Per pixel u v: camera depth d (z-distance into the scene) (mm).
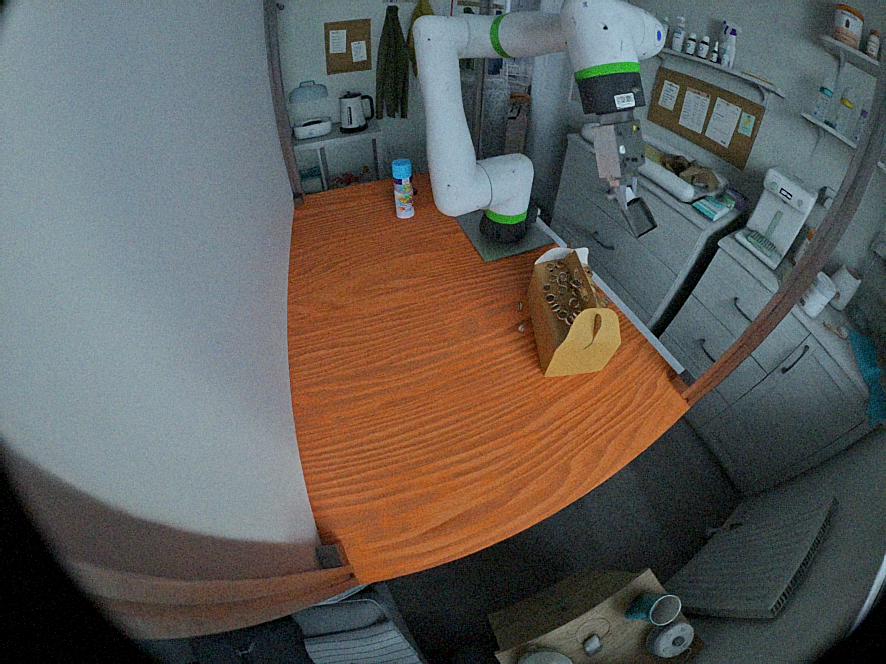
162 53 185
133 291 148
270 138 775
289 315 658
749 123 982
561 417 528
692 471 919
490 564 681
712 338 975
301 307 684
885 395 280
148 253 182
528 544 748
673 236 1062
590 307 554
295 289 727
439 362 615
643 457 1016
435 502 385
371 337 646
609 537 744
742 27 839
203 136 331
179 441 142
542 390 576
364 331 656
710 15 959
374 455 439
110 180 126
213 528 114
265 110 725
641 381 589
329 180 1952
